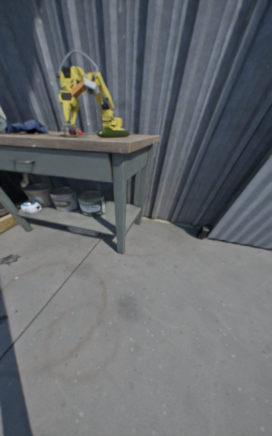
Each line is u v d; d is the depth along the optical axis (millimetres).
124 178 570
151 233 1240
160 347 600
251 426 444
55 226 1299
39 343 603
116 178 566
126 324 667
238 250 1086
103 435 427
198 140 845
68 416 453
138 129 879
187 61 624
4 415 453
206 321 683
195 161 910
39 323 664
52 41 716
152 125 856
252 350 597
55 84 837
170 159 954
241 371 545
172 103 758
